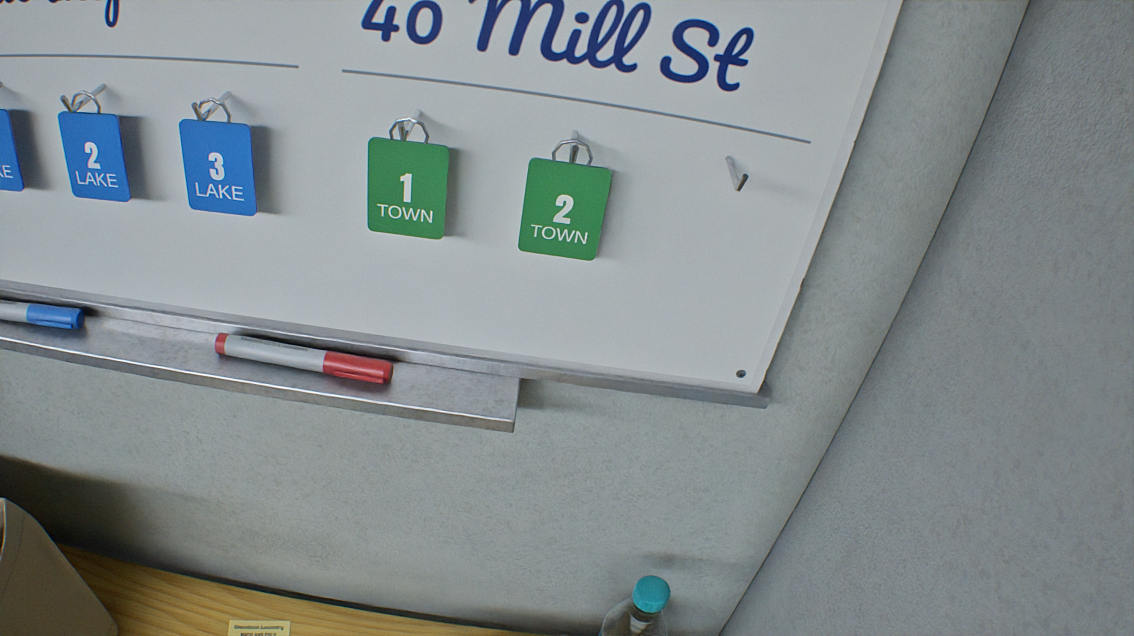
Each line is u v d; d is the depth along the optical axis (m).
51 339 0.480
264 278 0.491
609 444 0.608
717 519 0.669
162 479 0.664
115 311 0.508
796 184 0.439
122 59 0.388
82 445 0.640
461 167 0.438
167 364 0.485
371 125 0.421
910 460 0.470
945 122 0.424
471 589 0.754
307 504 0.674
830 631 0.538
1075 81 0.329
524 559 0.715
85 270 0.488
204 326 0.515
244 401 0.590
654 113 0.414
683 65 0.395
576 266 0.481
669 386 0.540
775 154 0.427
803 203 0.447
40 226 0.463
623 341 0.519
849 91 0.399
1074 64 0.330
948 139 0.431
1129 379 0.278
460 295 0.497
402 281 0.491
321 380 0.501
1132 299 0.282
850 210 0.466
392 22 0.382
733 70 0.396
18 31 0.370
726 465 0.622
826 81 0.396
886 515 0.489
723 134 0.420
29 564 0.517
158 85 0.400
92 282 0.495
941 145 0.434
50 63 0.386
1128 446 0.273
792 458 0.615
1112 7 0.295
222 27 0.380
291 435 0.614
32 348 0.475
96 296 0.504
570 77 0.401
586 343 0.520
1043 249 0.354
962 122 0.423
